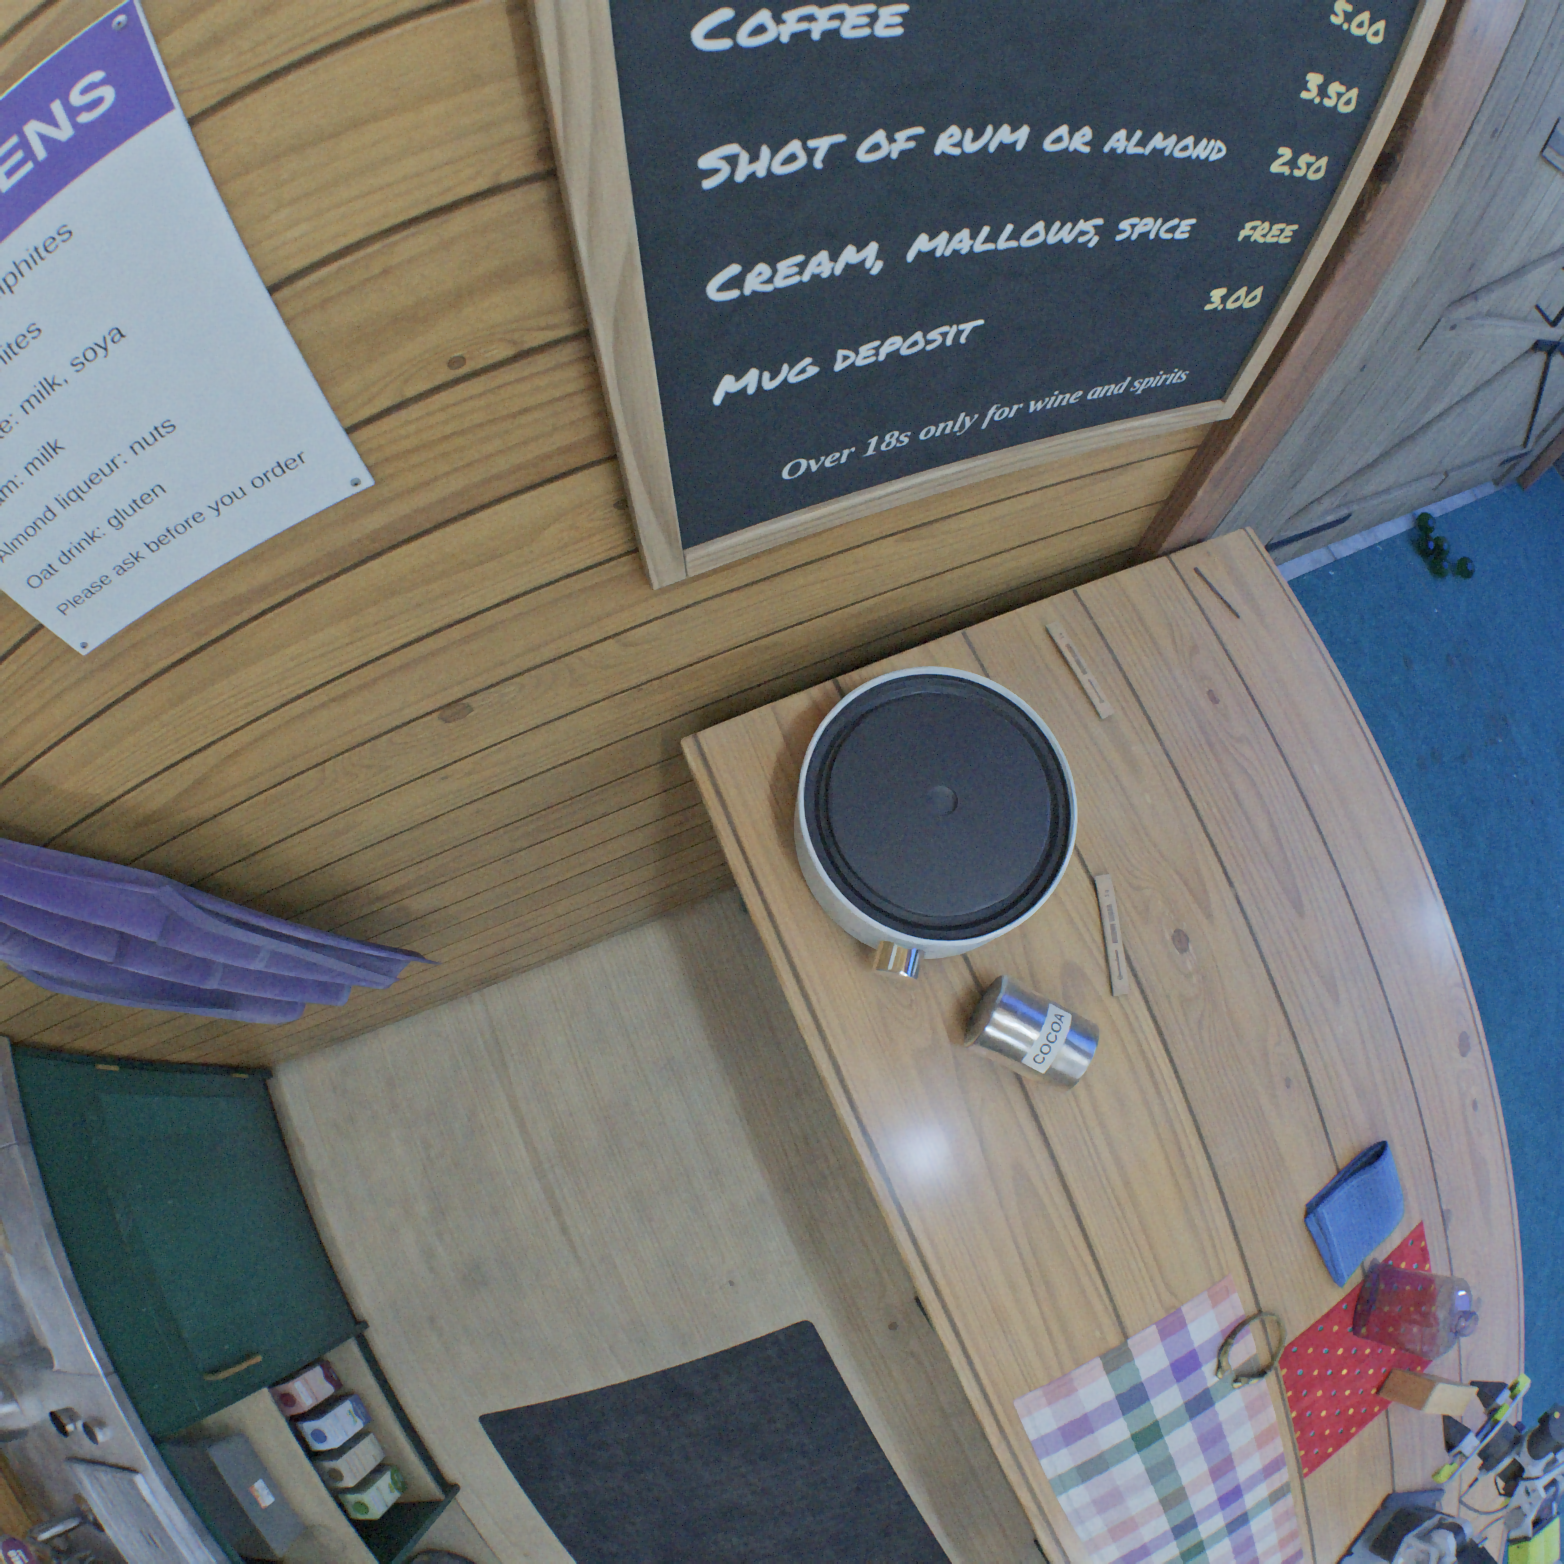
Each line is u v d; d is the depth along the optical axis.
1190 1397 0.538
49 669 0.324
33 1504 0.349
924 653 0.774
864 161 0.280
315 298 0.250
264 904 0.751
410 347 0.300
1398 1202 0.567
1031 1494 0.513
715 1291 1.398
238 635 0.404
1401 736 1.788
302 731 0.523
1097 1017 0.667
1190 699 0.764
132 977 0.618
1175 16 0.207
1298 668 0.780
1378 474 1.527
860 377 0.421
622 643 0.622
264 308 0.236
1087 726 0.753
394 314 0.279
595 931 1.507
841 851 0.627
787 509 0.517
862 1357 1.351
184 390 0.245
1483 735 1.798
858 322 0.379
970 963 0.683
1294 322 0.489
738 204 0.284
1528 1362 1.093
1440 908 0.691
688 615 0.626
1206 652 0.782
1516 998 1.539
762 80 0.225
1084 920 0.694
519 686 0.612
